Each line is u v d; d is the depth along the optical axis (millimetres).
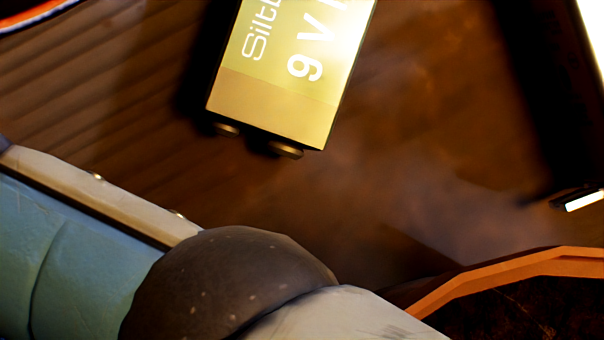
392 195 306
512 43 309
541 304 234
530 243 311
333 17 283
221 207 300
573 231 313
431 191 308
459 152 308
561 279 235
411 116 305
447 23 306
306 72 283
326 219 304
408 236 307
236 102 281
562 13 283
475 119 308
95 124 295
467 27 307
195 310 104
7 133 291
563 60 292
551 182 312
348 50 284
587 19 280
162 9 297
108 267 109
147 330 105
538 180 311
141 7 295
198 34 298
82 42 294
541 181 312
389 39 304
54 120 294
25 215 113
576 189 313
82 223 111
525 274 230
